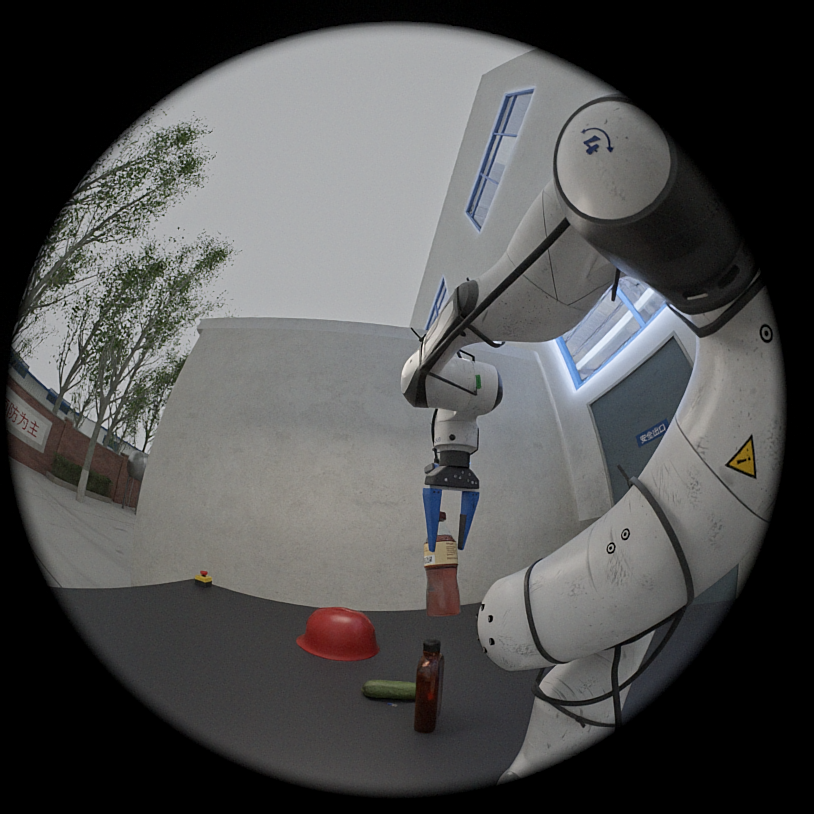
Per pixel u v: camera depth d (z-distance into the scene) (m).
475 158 3.291
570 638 0.095
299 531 1.194
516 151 1.954
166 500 1.071
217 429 1.367
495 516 1.398
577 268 0.144
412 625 0.778
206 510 1.122
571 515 1.457
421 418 1.647
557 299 0.176
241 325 1.799
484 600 0.174
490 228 3.096
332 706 0.246
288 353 1.730
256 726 0.126
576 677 0.100
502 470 1.556
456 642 0.588
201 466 1.234
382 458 1.476
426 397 0.396
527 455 1.640
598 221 0.062
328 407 1.577
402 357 1.870
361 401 1.636
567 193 0.070
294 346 1.769
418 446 1.549
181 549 0.964
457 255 4.665
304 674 0.355
